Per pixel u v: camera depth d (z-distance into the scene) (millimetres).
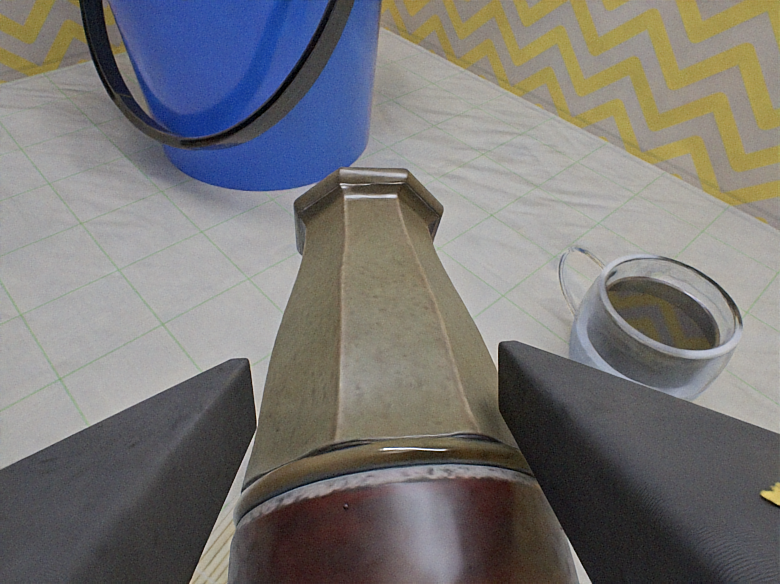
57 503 55
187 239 440
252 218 464
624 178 548
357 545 82
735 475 53
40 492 57
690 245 483
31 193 465
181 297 398
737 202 524
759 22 441
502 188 520
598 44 549
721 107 493
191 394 88
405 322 118
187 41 383
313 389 109
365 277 128
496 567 83
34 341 362
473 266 443
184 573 68
